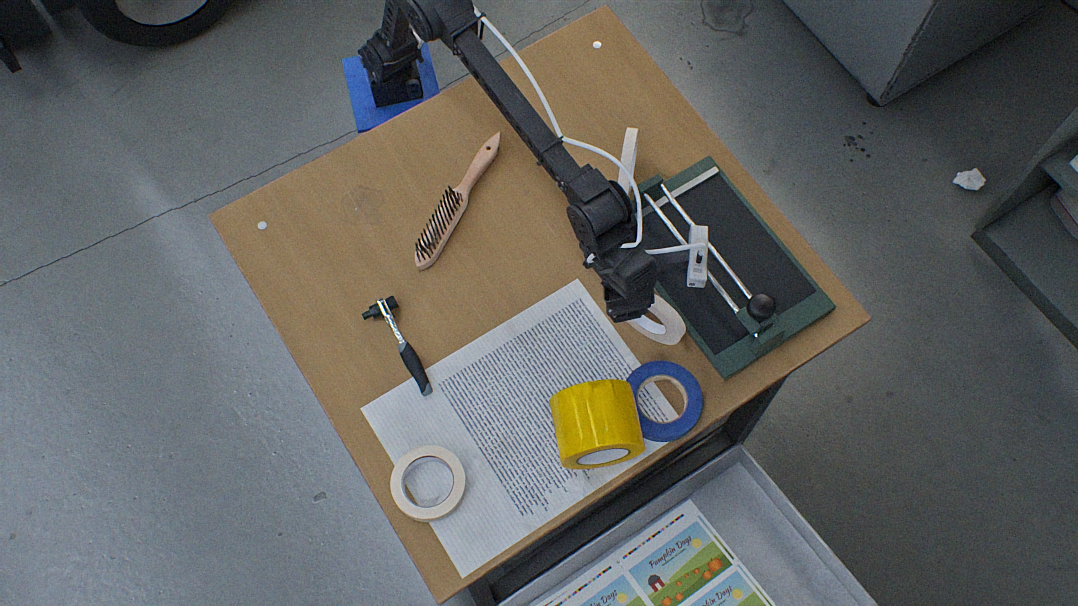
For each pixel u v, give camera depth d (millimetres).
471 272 1709
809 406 2576
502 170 1788
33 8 2854
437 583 1508
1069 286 2610
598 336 1662
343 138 2890
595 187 1385
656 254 1468
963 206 2803
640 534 1678
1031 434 2549
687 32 3037
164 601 2390
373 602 2387
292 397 2585
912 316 2674
